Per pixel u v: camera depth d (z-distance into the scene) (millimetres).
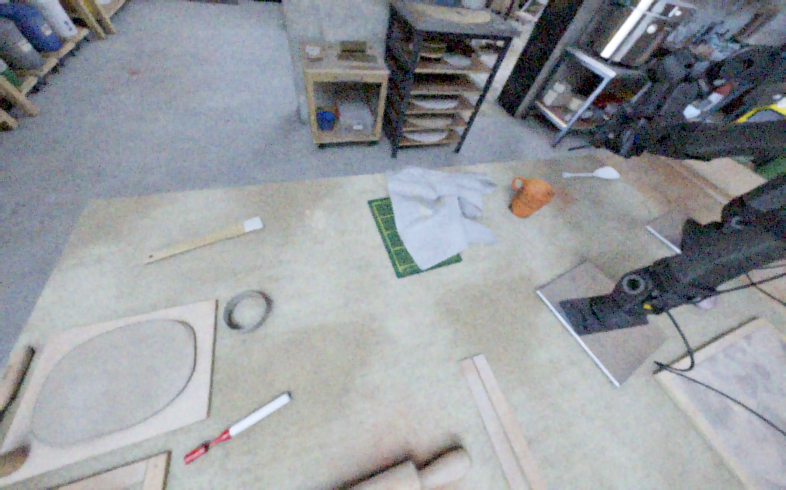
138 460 323
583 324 502
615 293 476
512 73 2656
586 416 423
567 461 383
